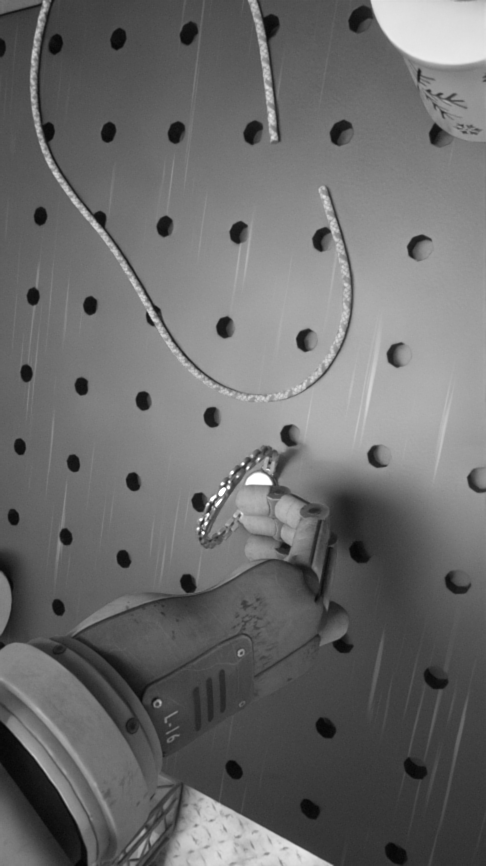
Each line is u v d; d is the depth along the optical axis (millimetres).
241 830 1030
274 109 313
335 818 336
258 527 275
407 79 285
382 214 296
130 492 381
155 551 376
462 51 199
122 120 359
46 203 391
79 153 376
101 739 151
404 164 289
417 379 295
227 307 339
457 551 294
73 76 373
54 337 398
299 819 347
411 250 302
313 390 320
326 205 303
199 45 332
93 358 385
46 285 397
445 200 282
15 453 424
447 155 280
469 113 245
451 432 290
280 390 329
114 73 359
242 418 341
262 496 263
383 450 318
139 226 360
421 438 297
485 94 226
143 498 377
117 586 393
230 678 192
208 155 336
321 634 262
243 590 199
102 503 392
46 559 419
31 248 401
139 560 383
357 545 329
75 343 391
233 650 190
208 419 356
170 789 1054
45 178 390
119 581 391
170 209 350
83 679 161
